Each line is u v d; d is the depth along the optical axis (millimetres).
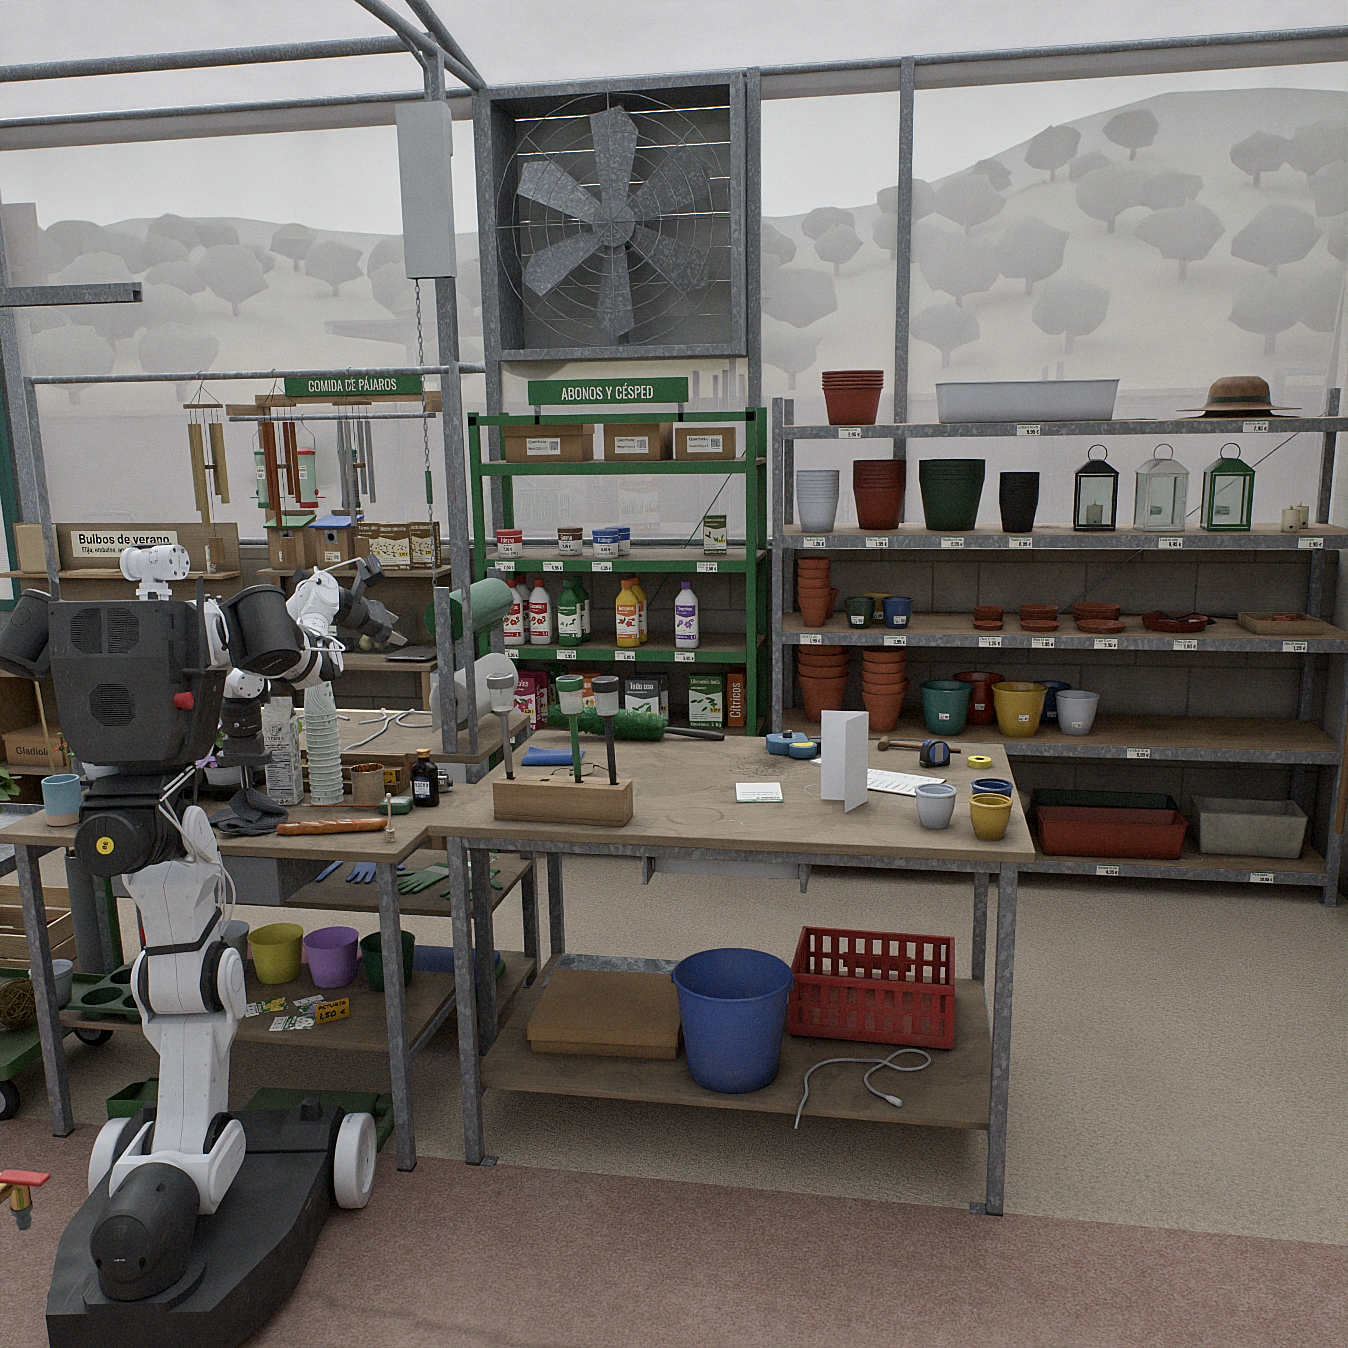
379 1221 2680
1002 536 4219
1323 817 4593
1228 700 4673
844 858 2554
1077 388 4188
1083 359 4607
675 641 4776
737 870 2690
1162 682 4703
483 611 3277
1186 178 4418
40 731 5231
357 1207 2683
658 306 4994
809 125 4609
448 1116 3081
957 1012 3153
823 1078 2850
